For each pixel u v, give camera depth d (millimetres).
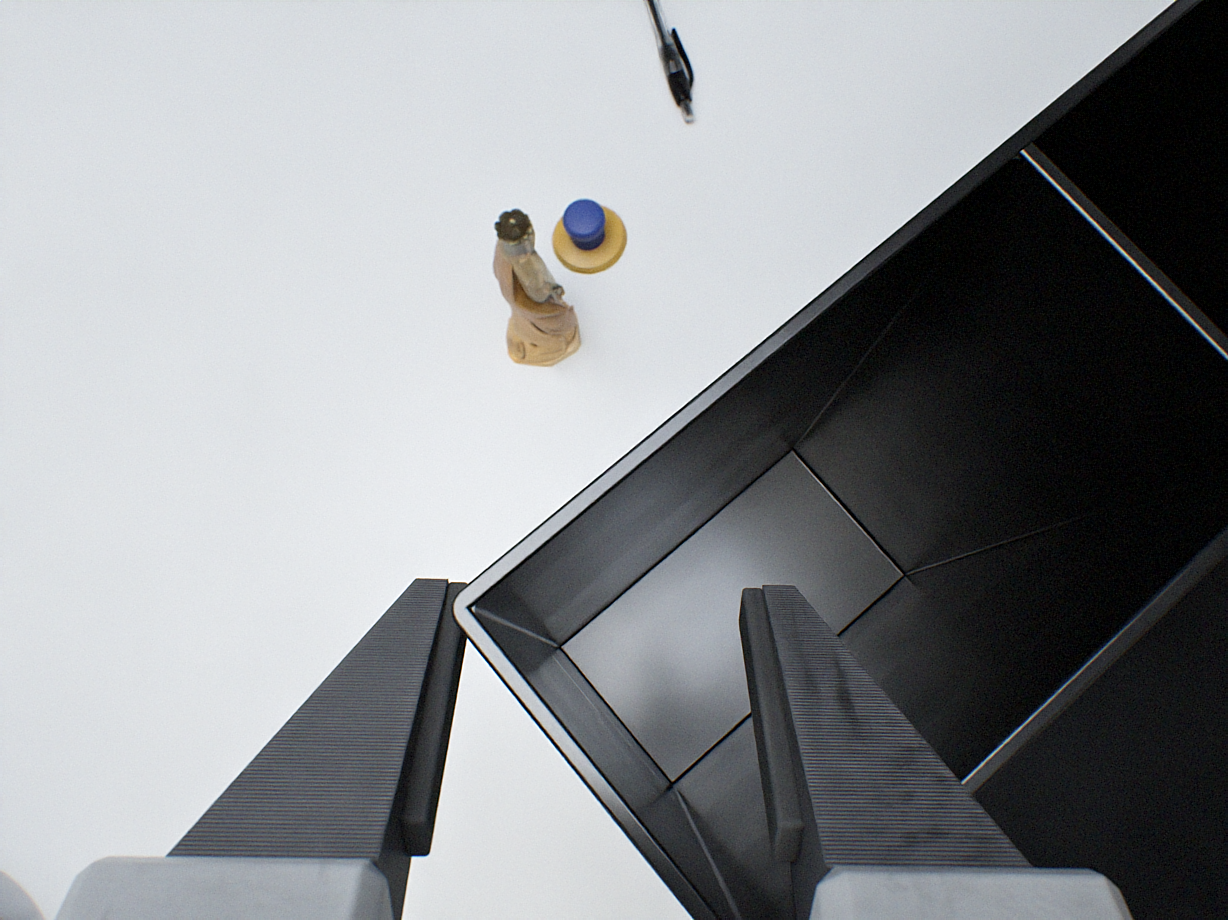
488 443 547
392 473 548
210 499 554
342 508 546
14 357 583
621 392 547
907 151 564
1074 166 149
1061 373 116
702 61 588
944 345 134
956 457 154
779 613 97
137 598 545
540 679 98
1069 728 166
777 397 121
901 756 80
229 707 527
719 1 595
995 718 91
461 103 595
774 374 102
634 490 99
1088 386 114
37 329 586
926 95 570
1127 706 167
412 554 537
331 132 598
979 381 133
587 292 562
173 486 557
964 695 105
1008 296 114
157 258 590
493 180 582
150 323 581
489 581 87
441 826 505
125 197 601
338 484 549
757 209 564
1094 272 100
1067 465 129
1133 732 166
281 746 79
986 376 130
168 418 567
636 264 563
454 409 553
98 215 600
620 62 592
